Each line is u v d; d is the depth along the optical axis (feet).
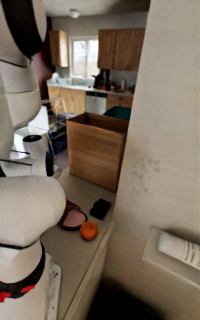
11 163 1.565
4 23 0.711
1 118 0.695
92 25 12.284
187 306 2.373
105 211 2.212
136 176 1.640
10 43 0.791
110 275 3.105
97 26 12.160
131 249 2.331
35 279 1.201
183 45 0.986
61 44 13.257
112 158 2.296
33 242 0.979
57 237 1.898
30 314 1.140
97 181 2.699
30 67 1.126
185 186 1.439
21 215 0.787
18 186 0.833
